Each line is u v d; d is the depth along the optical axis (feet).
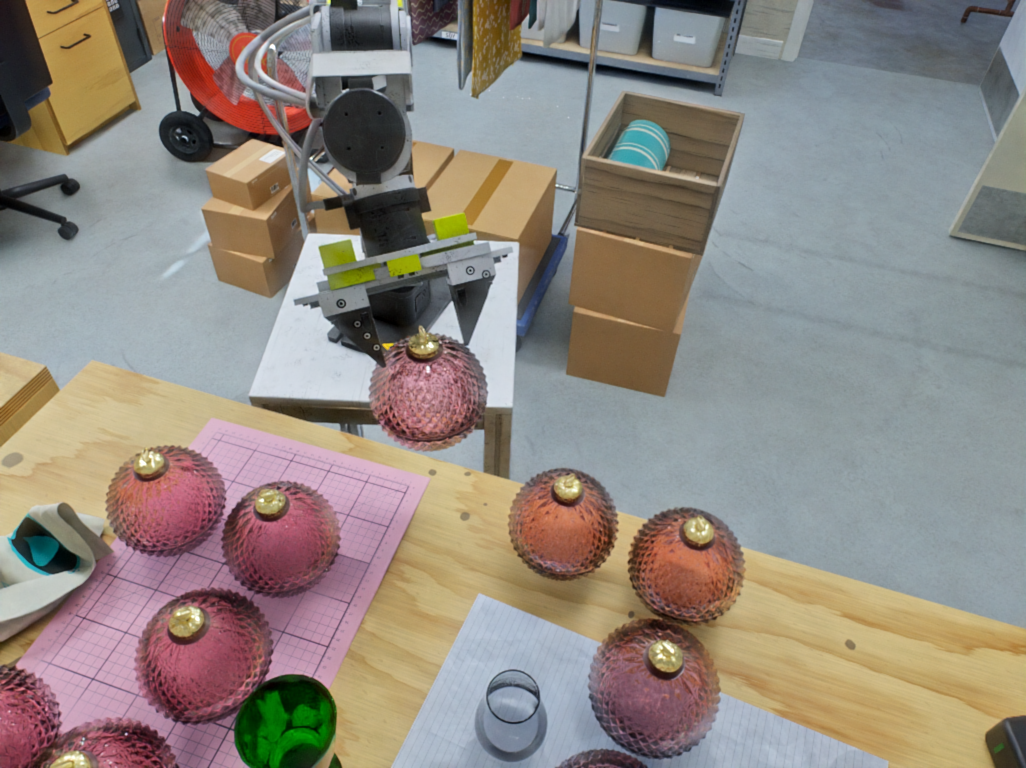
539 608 2.635
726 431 7.143
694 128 6.854
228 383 7.387
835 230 9.534
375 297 3.623
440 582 2.694
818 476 6.802
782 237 9.392
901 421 7.297
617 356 7.230
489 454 3.633
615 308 6.890
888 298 8.611
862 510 6.557
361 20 2.071
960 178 10.514
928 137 11.319
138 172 10.001
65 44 9.706
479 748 2.305
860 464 6.912
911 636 2.603
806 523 6.446
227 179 7.582
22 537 2.717
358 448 3.106
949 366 7.856
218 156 10.343
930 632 2.615
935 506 6.609
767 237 9.383
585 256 6.633
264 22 9.438
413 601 2.640
